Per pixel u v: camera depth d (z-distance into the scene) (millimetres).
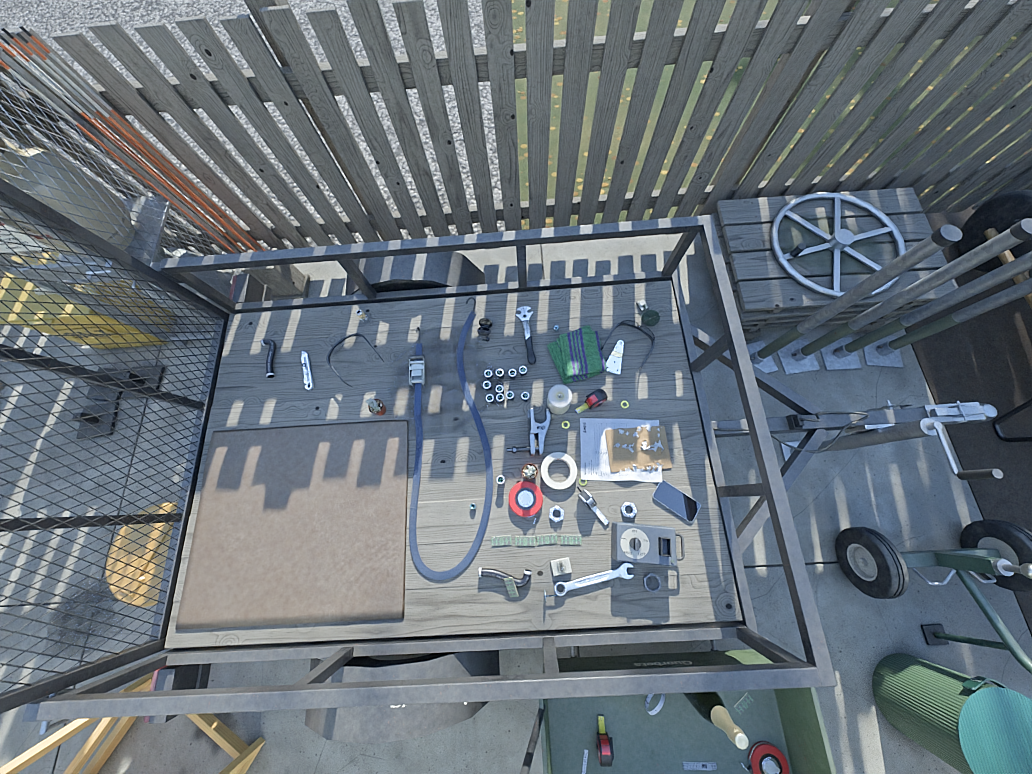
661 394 1361
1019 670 1469
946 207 2018
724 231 1762
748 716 1250
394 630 1177
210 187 1634
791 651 1525
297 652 1161
